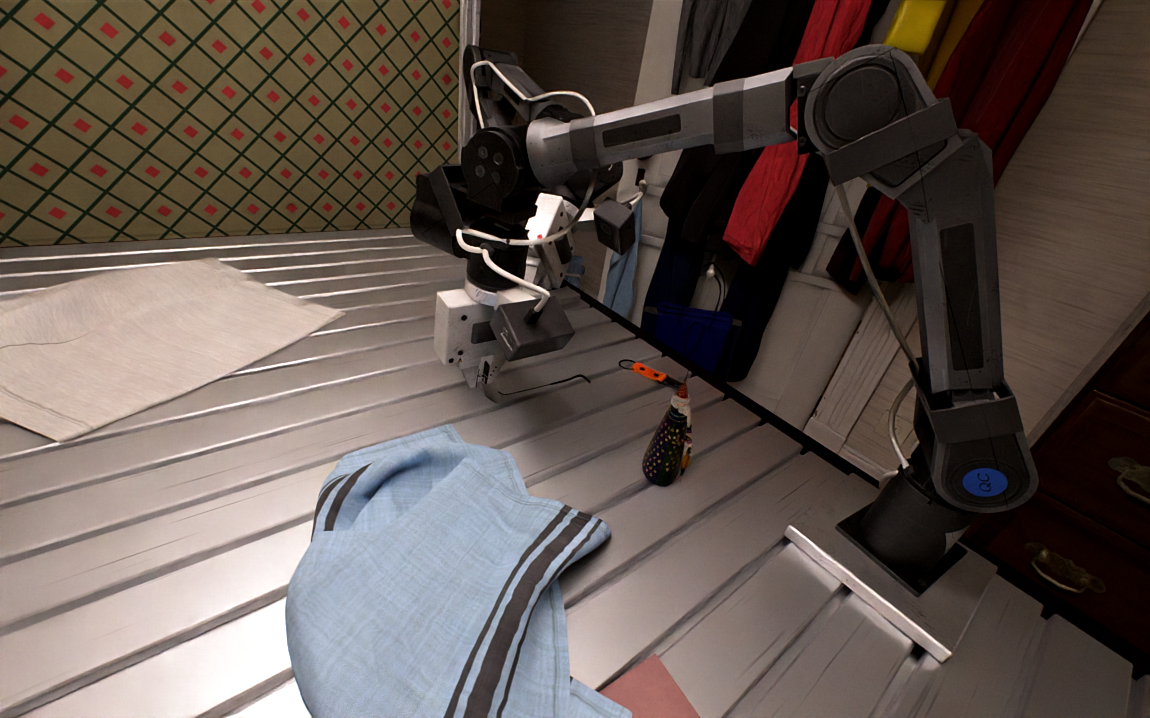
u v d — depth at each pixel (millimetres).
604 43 1934
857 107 282
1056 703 354
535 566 343
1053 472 826
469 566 365
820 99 287
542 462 489
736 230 1189
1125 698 366
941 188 292
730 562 418
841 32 938
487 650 297
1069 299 1063
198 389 504
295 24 781
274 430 471
